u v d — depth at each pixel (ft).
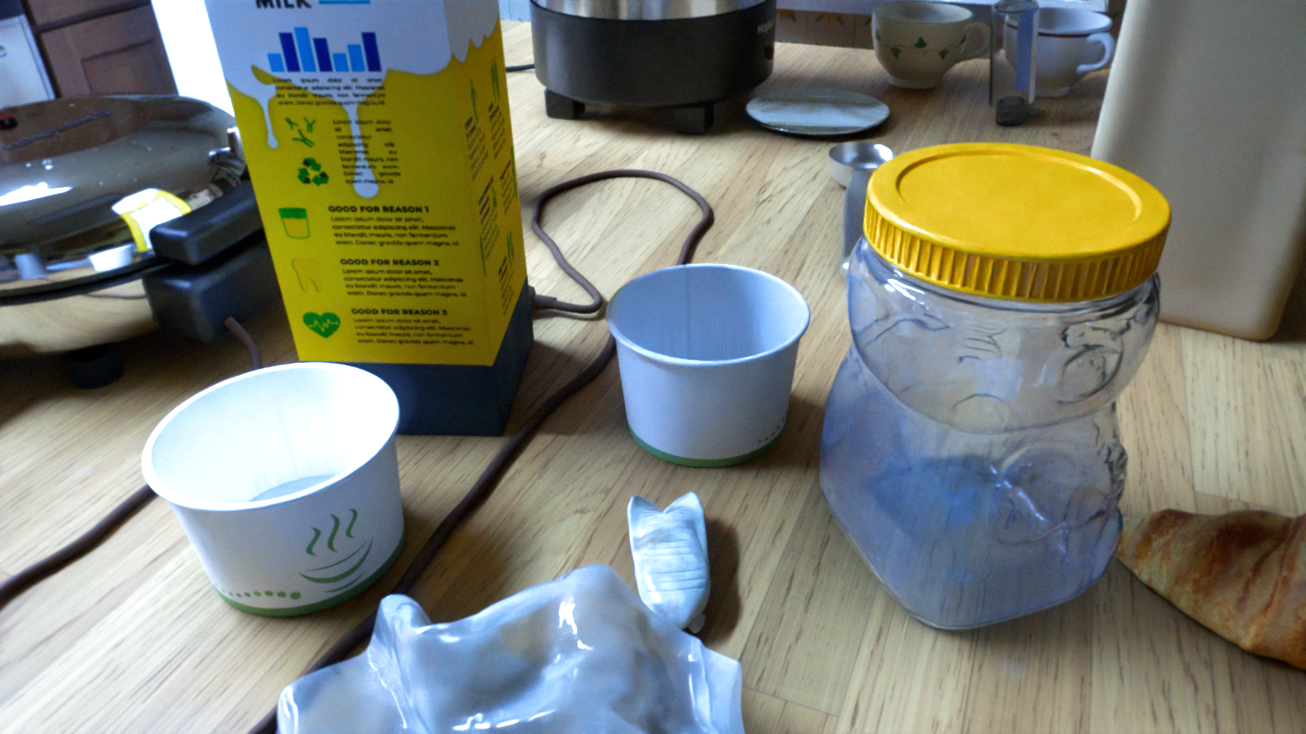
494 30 1.360
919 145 2.482
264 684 1.076
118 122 1.672
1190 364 1.589
